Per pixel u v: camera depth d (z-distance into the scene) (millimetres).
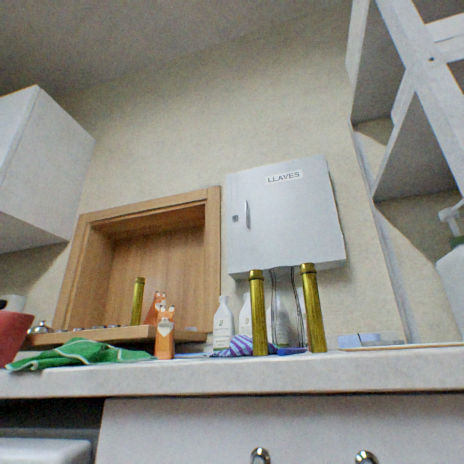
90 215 1073
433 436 202
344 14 1153
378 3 534
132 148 1188
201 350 739
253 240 761
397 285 683
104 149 1240
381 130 877
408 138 545
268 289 772
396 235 734
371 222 767
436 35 521
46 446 271
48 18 1192
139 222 1063
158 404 265
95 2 1147
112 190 1116
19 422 374
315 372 217
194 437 245
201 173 1018
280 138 980
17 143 911
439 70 396
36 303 989
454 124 356
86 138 1229
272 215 776
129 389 253
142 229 1123
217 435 240
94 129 1326
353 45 823
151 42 1305
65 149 1104
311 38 1150
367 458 202
